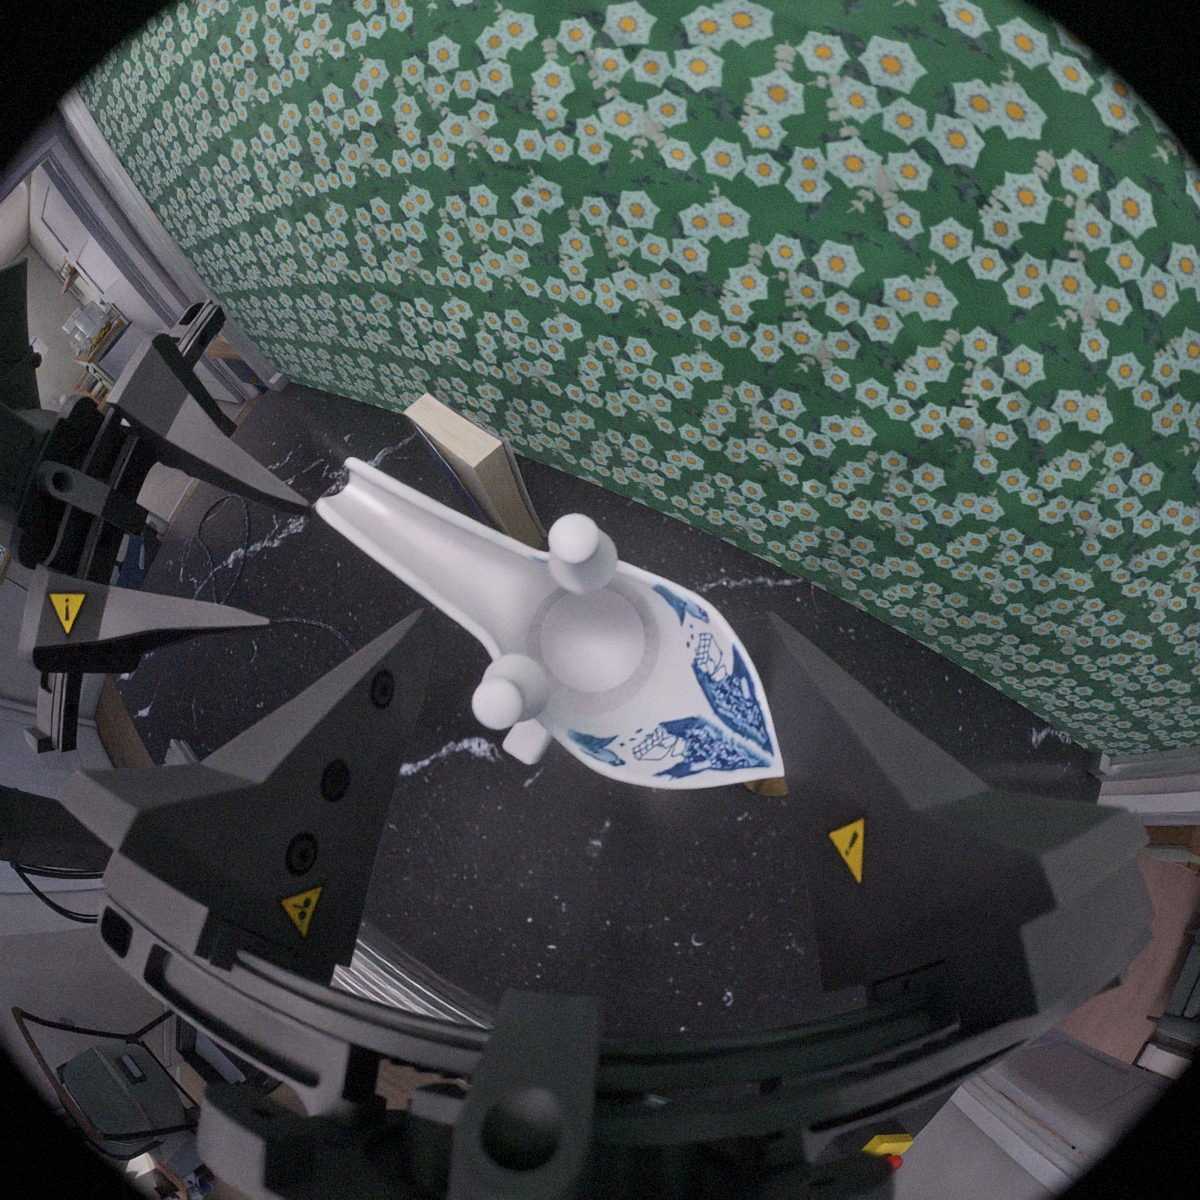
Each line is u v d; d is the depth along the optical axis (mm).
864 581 389
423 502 88
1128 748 268
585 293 252
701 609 100
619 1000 331
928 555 300
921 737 56
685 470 394
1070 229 56
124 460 81
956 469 216
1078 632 233
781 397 258
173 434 81
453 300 307
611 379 327
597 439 418
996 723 378
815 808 70
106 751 1259
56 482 57
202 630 102
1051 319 98
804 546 398
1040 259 80
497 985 342
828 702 67
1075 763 340
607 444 418
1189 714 154
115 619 71
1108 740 292
